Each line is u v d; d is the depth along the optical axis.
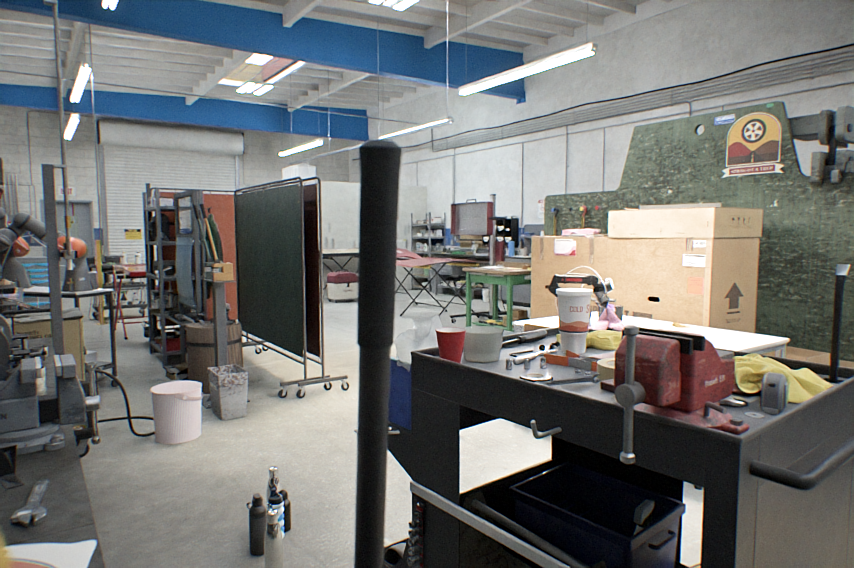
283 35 8.136
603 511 1.870
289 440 3.727
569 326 1.633
